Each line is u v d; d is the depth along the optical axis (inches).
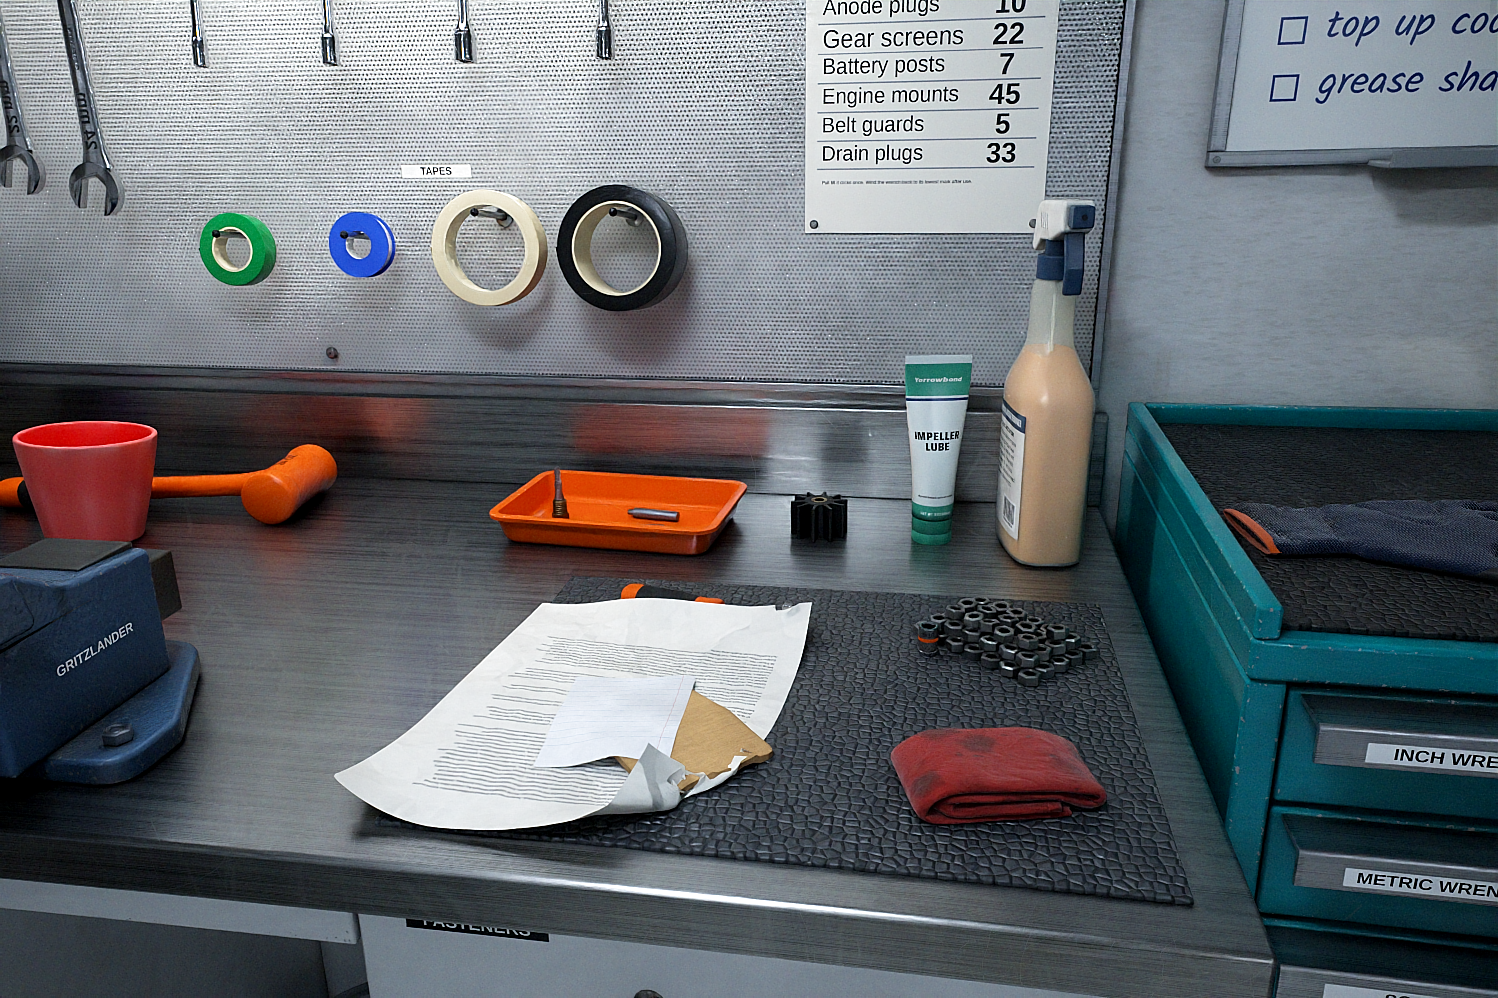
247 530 40.85
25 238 46.32
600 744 25.59
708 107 39.31
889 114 38.31
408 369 44.57
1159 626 33.65
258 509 41.00
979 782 23.01
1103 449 40.88
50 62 43.00
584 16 39.65
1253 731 24.84
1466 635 23.82
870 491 42.95
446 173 41.69
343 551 38.68
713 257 40.99
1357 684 24.02
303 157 43.13
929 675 29.16
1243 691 24.68
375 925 25.26
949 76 37.60
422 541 39.46
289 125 42.82
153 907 26.24
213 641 32.15
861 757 25.50
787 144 39.25
